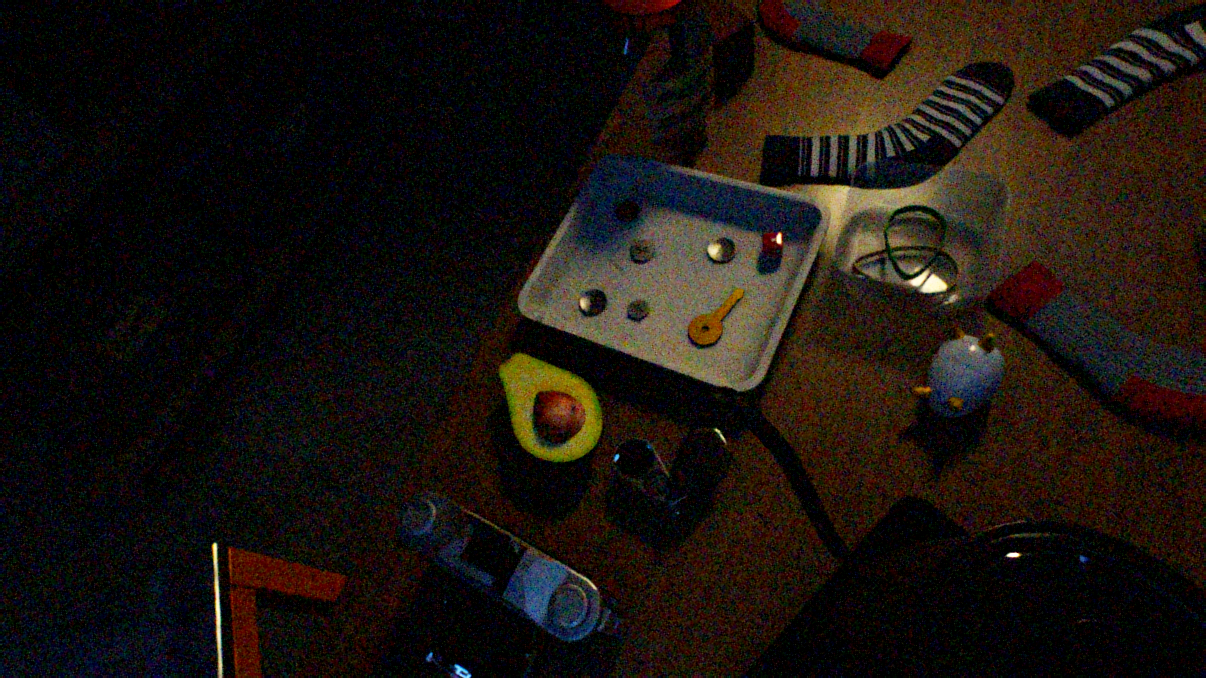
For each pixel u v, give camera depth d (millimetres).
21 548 1431
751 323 492
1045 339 442
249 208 1458
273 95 1424
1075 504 399
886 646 255
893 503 392
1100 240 473
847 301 489
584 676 407
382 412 1417
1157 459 402
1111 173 496
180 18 1226
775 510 430
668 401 479
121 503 1345
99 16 1129
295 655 1213
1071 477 406
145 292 1301
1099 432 415
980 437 427
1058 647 197
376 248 1639
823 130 567
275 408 1475
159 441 1382
